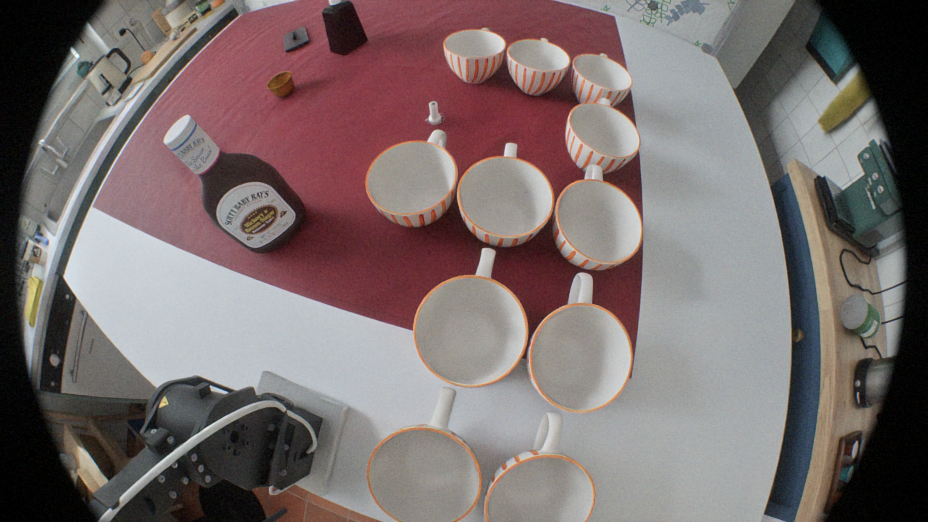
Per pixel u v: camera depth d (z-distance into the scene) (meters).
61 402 0.539
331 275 0.401
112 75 0.570
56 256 0.405
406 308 0.383
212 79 0.623
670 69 0.570
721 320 0.361
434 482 0.301
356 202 0.439
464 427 0.333
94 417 0.646
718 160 0.466
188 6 0.748
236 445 0.178
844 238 0.358
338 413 0.323
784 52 0.630
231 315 0.383
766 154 0.884
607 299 0.380
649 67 0.566
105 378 0.623
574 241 0.401
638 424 0.322
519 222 0.411
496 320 0.357
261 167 0.312
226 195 0.289
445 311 0.355
